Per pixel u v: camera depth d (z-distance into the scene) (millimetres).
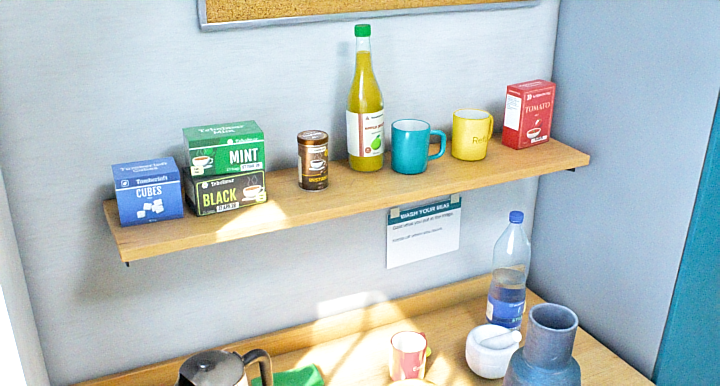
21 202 1221
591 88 1561
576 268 1715
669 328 1472
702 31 1269
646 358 1546
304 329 1603
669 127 1381
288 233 1506
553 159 1499
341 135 1473
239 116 1351
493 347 1510
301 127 1422
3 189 1139
